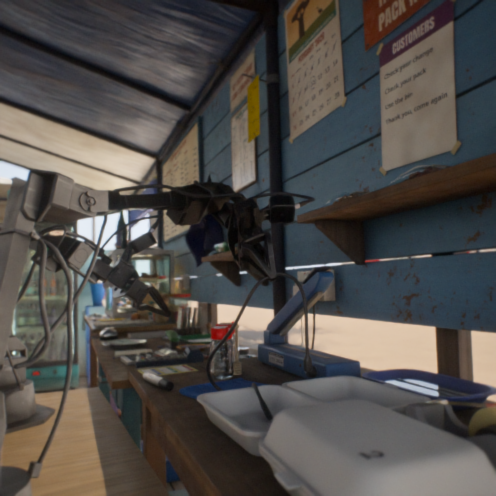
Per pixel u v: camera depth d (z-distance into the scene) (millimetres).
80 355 4834
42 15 1892
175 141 3008
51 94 2667
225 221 759
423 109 890
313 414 411
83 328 4501
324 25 1231
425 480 292
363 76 1076
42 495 616
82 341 4851
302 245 1355
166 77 2216
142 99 2527
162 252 2685
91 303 4912
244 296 1807
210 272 2237
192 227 2103
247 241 702
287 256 1448
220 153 2086
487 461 315
